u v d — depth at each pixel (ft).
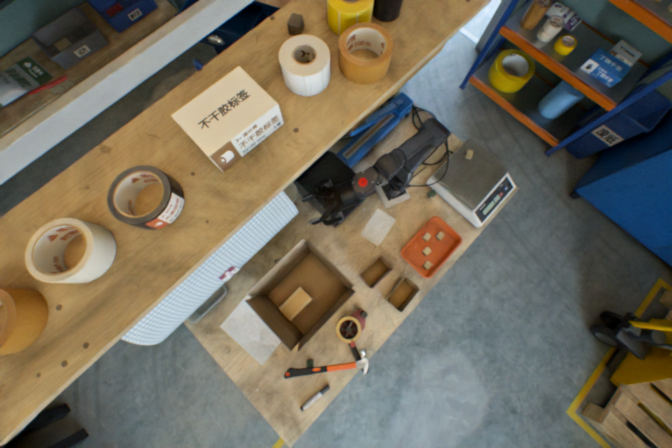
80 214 1.631
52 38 7.026
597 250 6.779
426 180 4.335
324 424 5.852
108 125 7.410
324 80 1.775
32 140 1.383
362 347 3.767
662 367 5.311
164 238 1.604
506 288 6.544
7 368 1.439
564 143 6.781
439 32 1.967
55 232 1.487
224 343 3.758
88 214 1.632
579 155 7.203
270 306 3.541
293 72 1.668
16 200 6.902
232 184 1.685
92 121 7.431
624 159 5.828
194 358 6.117
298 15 1.889
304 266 3.995
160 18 7.372
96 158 1.714
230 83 1.621
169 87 7.702
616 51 5.587
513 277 6.605
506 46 7.501
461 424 5.881
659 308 6.480
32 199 1.649
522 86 7.184
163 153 1.727
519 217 6.950
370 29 1.779
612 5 5.543
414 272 4.007
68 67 6.934
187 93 1.828
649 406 5.575
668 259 6.311
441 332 6.302
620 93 5.591
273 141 1.754
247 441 5.764
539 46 5.837
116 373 6.032
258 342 3.765
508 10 5.649
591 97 5.691
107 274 1.554
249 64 1.886
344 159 4.165
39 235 1.443
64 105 1.382
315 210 4.203
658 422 5.721
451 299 6.472
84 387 5.963
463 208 4.020
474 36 8.210
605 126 6.240
